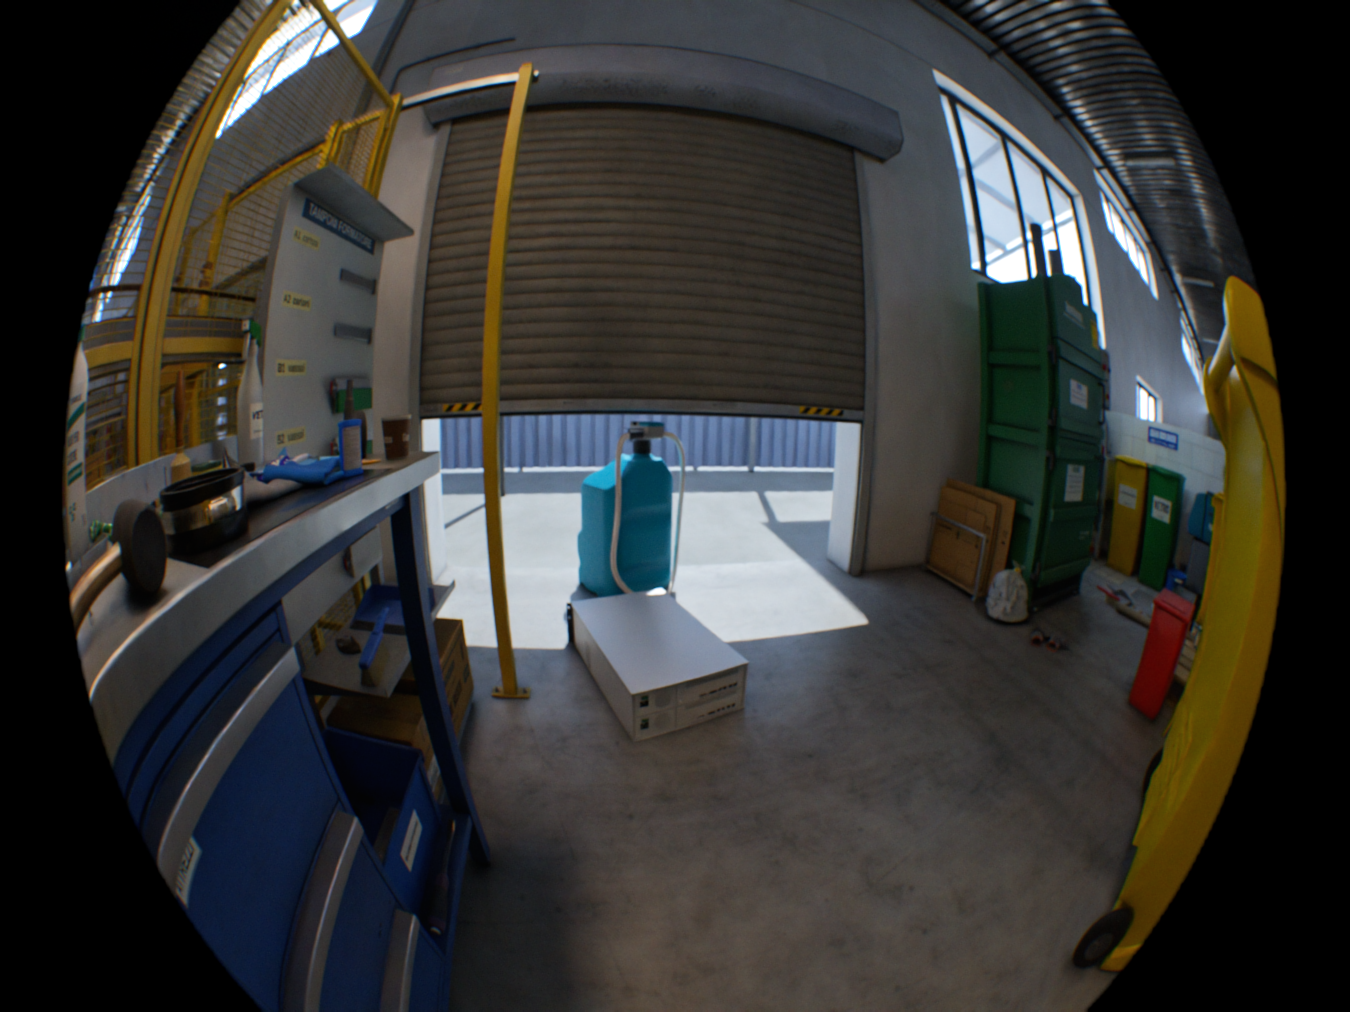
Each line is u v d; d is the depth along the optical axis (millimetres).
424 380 2240
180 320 429
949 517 2748
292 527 285
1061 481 1917
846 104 2069
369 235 1073
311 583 887
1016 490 2248
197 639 130
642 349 2419
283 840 181
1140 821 290
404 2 1504
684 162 2261
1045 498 1970
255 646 235
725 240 2383
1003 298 2190
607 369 2412
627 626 1812
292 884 159
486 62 1692
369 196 841
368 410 1267
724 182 2324
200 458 443
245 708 178
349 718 867
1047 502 1987
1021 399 2158
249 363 535
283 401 746
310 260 759
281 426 746
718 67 1928
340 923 201
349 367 1099
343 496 390
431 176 1999
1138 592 1902
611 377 2418
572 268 2281
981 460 2527
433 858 631
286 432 771
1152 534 1922
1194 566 1238
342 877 231
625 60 1844
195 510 173
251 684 202
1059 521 1964
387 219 1021
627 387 2441
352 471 483
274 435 716
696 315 2433
